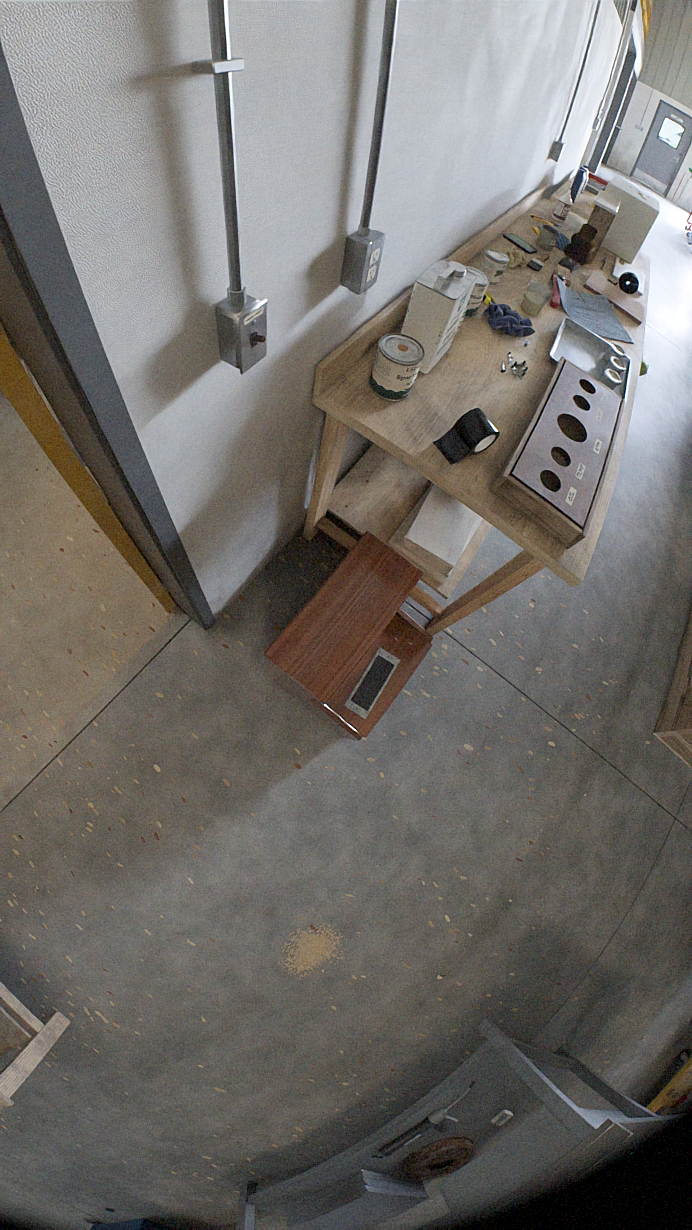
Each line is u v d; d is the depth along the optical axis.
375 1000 0.906
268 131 0.392
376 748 1.369
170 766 1.375
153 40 0.229
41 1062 0.735
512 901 1.031
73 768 1.370
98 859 1.211
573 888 1.004
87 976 0.978
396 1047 0.780
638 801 1.115
